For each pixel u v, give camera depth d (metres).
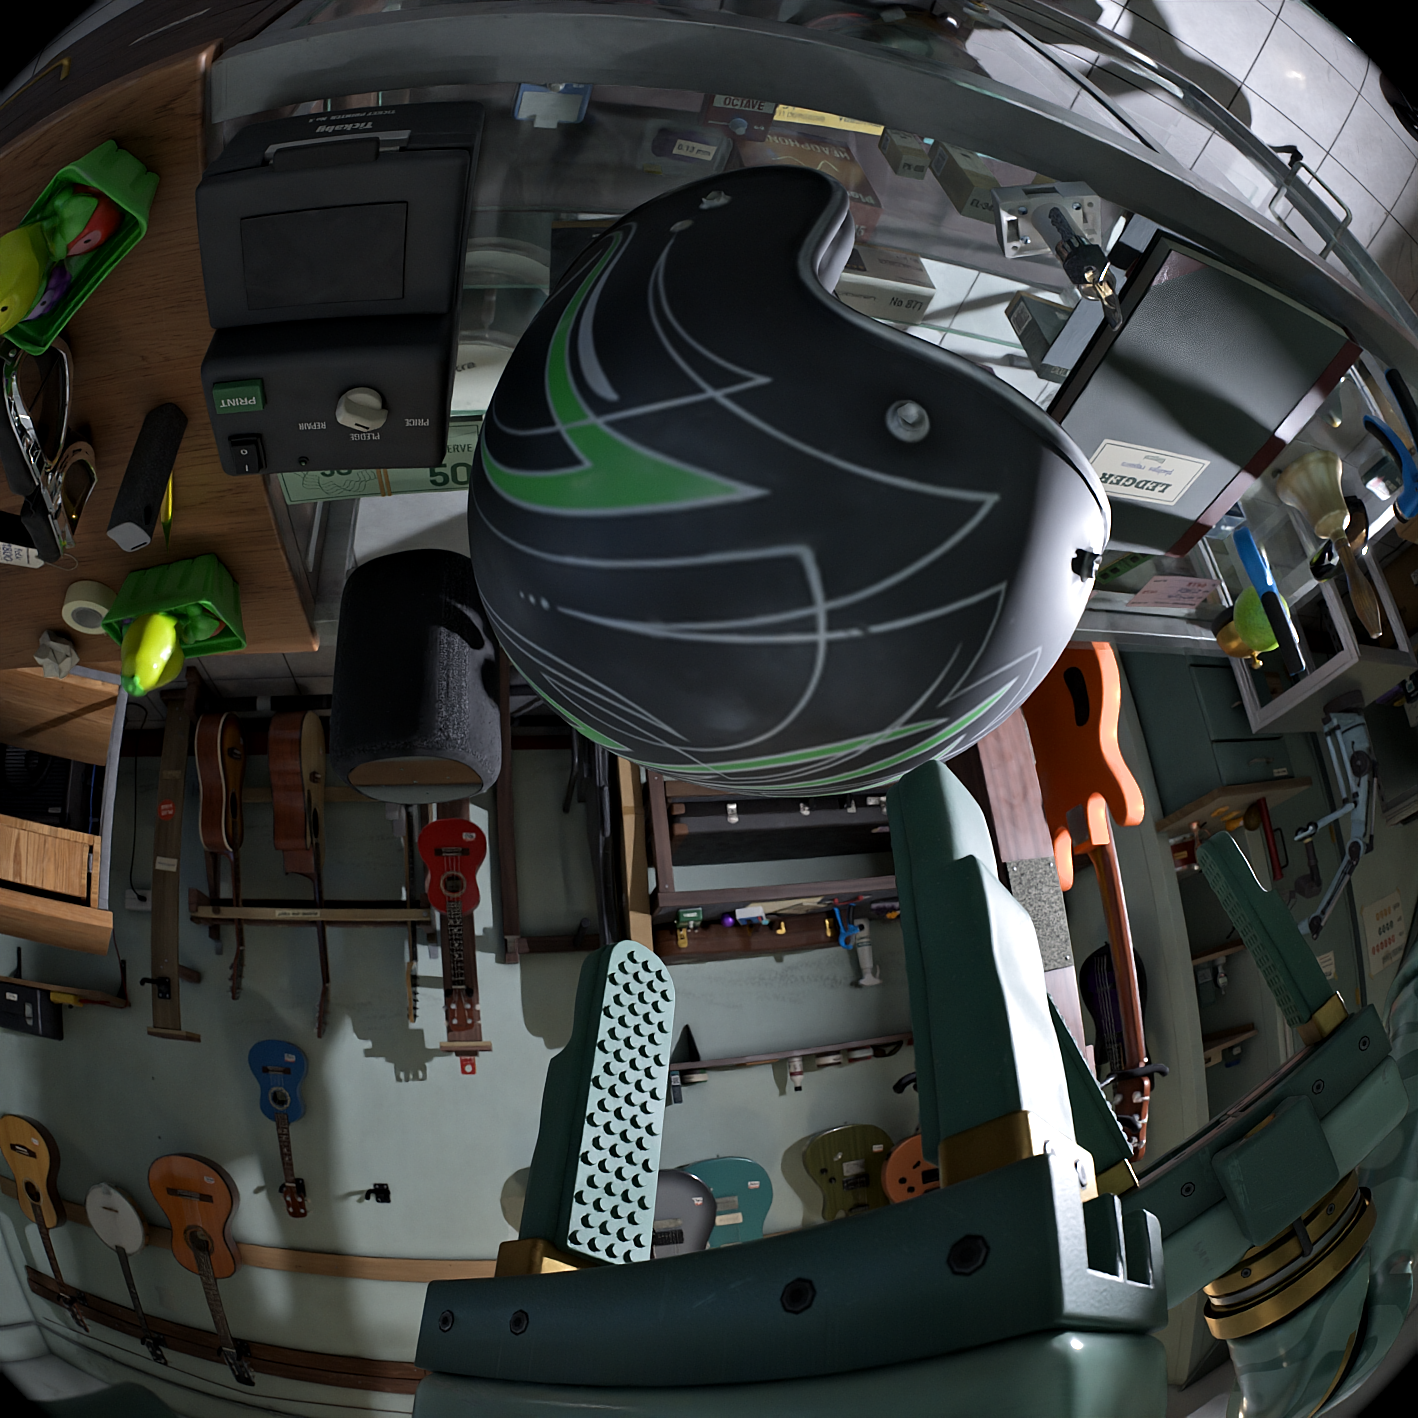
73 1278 1.742
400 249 0.284
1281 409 0.464
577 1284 0.099
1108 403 0.473
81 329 0.322
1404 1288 0.112
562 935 2.770
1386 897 2.576
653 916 2.471
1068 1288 0.059
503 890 2.284
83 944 1.544
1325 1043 0.187
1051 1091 0.100
